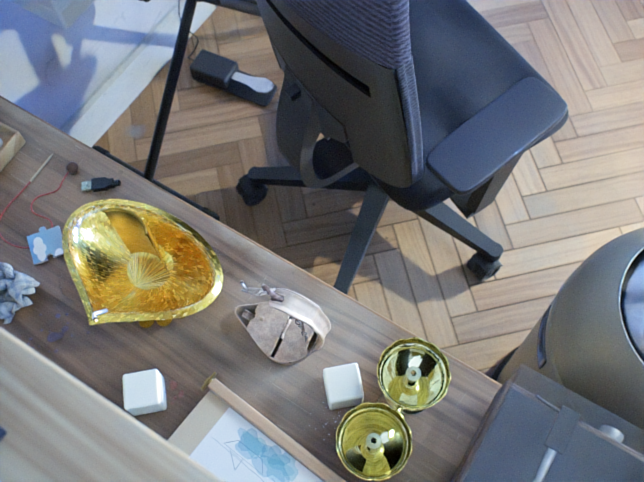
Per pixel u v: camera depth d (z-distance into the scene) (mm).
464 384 801
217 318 842
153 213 822
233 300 852
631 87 1866
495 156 1128
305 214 1734
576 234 1691
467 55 1370
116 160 1786
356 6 799
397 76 889
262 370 814
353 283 1654
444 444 774
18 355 298
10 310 842
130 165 1784
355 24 830
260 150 1817
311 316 721
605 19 1965
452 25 1406
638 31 1944
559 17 1973
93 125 1799
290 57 1118
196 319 843
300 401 798
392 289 1645
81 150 949
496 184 1247
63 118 1712
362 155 1180
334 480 726
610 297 946
